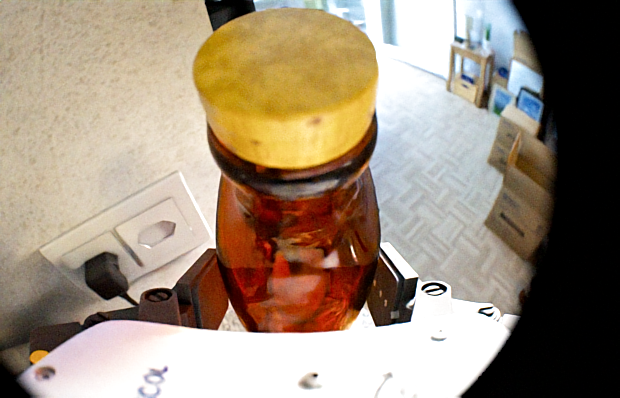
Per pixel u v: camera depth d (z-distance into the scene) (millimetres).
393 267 86
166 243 244
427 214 1340
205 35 181
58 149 168
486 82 1969
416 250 1210
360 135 54
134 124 189
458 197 1340
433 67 2385
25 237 180
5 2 99
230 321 352
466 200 1302
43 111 150
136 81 175
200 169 234
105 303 257
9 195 159
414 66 2645
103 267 201
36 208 176
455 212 1278
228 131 52
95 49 150
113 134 184
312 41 53
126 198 209
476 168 1436
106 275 196
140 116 188
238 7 199
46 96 147
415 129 1882
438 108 2002
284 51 53
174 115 200
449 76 2051
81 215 200
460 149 1603
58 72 144
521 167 999
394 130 1933
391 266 88
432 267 1108
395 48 2772
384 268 92
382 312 87
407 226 1332
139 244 230
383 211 1453
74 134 169
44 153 163
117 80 168
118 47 157
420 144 1754
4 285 183
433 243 1200
